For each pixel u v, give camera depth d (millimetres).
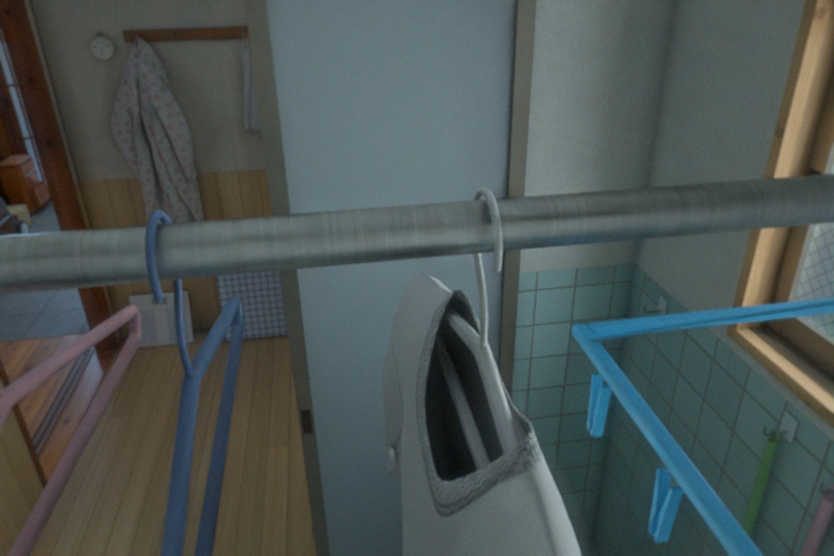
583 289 1563
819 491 1013
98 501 2412
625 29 1295
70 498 2429
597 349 568
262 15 1110
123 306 3371
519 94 1245
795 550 1080
